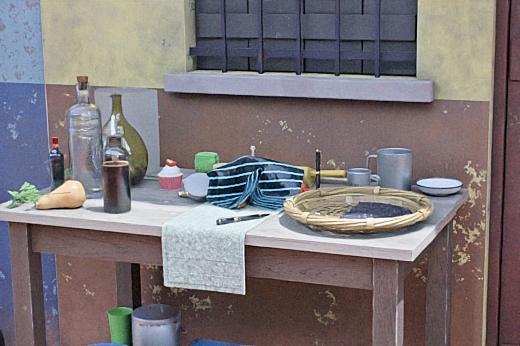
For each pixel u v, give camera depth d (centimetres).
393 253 215.0
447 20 267.8
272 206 249.9
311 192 248.8
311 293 299.0
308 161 291.1
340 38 286.2
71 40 313.3
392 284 219.9
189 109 302.4
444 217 240.6
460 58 268.4
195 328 316.8
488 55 265.5
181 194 263.1
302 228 231.5
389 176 265.1
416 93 270.4
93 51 311.1
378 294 221.6
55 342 338.6
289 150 292.7
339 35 282.7
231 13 298.9
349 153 285.9
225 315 311.6
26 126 326.0
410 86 270.7
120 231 240.1
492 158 275.7
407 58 277.3
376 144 282.4
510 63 271.0
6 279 341.3
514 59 269.5
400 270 221.1
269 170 262.0
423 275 284.4
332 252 220.3
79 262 328.4
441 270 267.7
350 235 225.1
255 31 295.6
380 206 244.2
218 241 229.5
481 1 263.6
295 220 238.7
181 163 306.9
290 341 304.8
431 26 269.8
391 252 215.1
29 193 265.3
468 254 278.3
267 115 293.2
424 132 276.3
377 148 282.5
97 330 331.1
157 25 300.9
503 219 280.1
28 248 255.9
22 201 258.7
